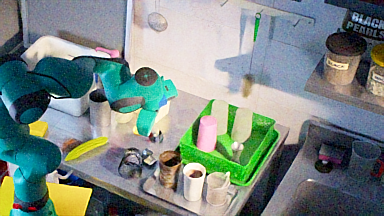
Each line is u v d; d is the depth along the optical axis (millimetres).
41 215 2371
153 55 2854
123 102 2160
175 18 2667
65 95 1997
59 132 2725
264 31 2481
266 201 2942
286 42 2458
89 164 2592
